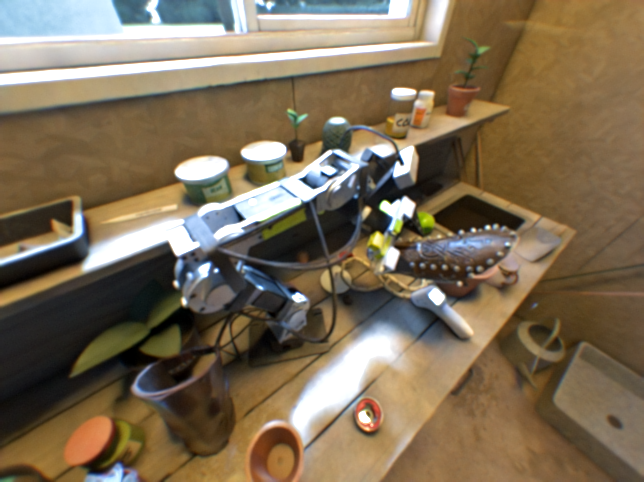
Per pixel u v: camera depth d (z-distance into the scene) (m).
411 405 0.536
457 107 0.848
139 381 0.363
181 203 0.472
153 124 0.452
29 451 0.478
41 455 0.474
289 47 0.585
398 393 0.553
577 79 0.993
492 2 0.840
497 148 1.319
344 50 0.618
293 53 0.567
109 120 0.412
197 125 0.497
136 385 0.347
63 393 0.550
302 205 0.341
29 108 0.351
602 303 1.242
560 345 1.326
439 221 1.139
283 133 0.627
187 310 0.538
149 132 0.455
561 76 1.024
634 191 0.999
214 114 0.505
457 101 0.835
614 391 1.289
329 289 0.744
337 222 0.957
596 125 1.005
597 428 1.175
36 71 0.380
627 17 0.844
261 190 0.370
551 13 0.973
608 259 1.152
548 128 1.124
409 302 0.728
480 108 0.959
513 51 1.107
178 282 0.343
